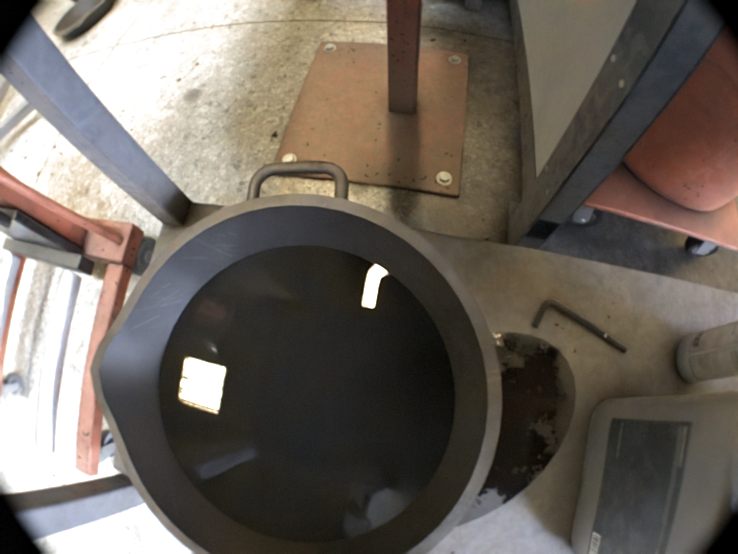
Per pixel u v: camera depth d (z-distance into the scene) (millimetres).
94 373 316
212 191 676
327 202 357
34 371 583
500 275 434
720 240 471
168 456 339
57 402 433
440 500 299
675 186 433
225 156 698
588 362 400
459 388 352
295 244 409
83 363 588
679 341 397
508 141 683
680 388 379
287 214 369
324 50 761
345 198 360
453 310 342
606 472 306
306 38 791
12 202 352
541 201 456
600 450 331
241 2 869
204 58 797
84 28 918
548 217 465
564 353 405
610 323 411
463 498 277
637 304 415
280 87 744
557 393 392
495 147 680
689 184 410
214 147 706
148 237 596
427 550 264
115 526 492
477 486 279
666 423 235
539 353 406
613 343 397
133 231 542
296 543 317
